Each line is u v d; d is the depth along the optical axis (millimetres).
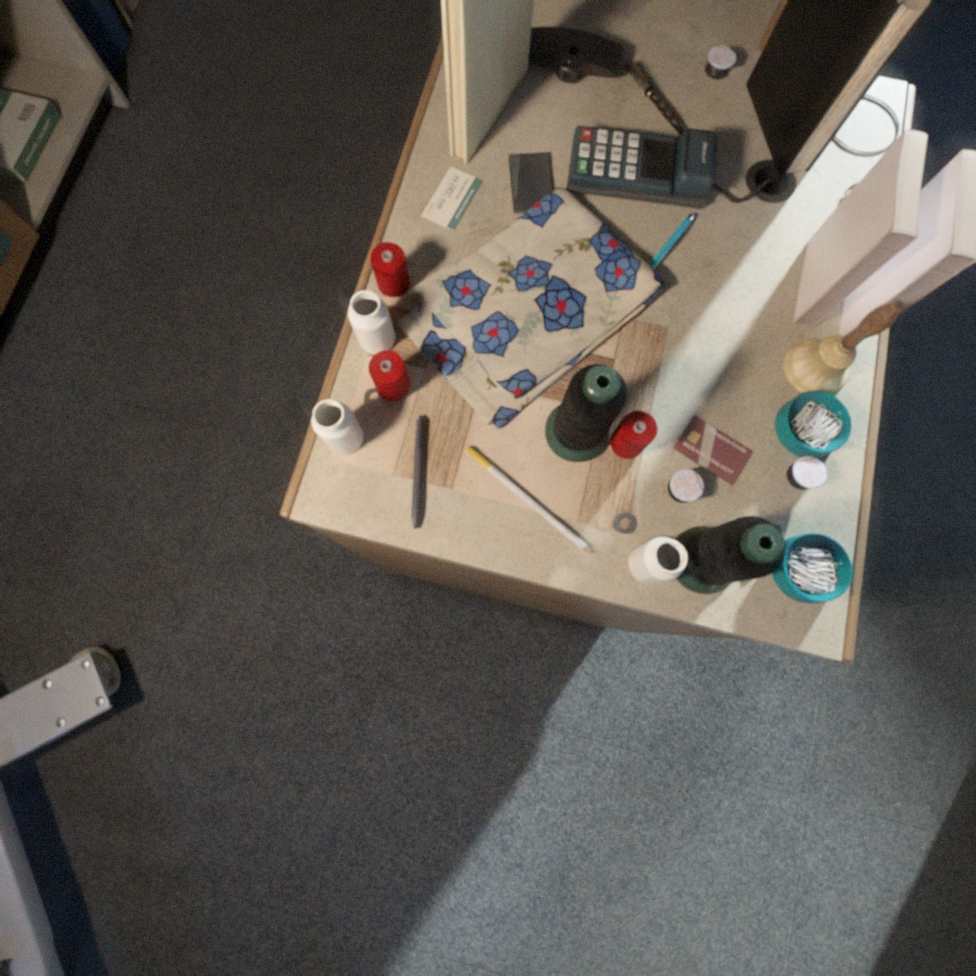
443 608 1421
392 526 719
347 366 766
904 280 661
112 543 1453
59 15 1481
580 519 721
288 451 1509
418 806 1322
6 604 1419
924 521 1474
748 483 733
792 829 1315
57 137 1594
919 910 1280
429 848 1303
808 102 748
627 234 812
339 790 1329
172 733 1355
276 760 1343
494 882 1289
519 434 745
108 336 1579
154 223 1658
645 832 1312
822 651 688
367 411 751
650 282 762
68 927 1266
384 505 725
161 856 1298
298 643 1401
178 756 1344
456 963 1254
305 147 1717
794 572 692
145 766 1339
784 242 810
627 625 1080
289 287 1614
